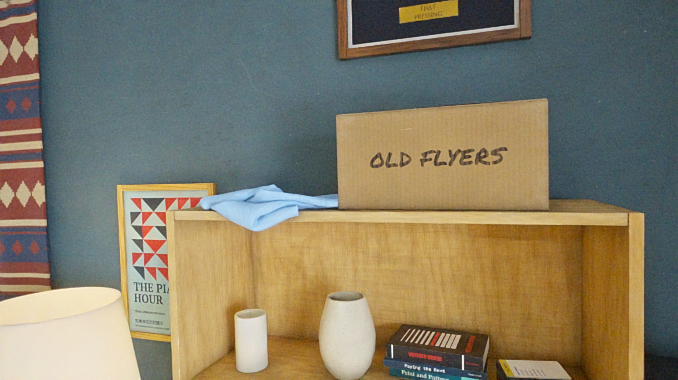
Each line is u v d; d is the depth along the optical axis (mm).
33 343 880
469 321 939
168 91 1200
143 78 1225
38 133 1318
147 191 1227
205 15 1150
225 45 1134
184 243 854
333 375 856
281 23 1079
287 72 1080
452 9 934
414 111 698
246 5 1109
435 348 831
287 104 1085
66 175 1338
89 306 1181
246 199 811
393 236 985
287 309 1081
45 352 887
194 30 1163
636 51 839
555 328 884
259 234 1097
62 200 1349
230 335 1006
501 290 915
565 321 878
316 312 1056
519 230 898
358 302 844
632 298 584
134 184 1254
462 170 675
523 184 644
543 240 884
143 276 1246
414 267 973
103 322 980
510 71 914
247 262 1082
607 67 856
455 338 878
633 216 579
